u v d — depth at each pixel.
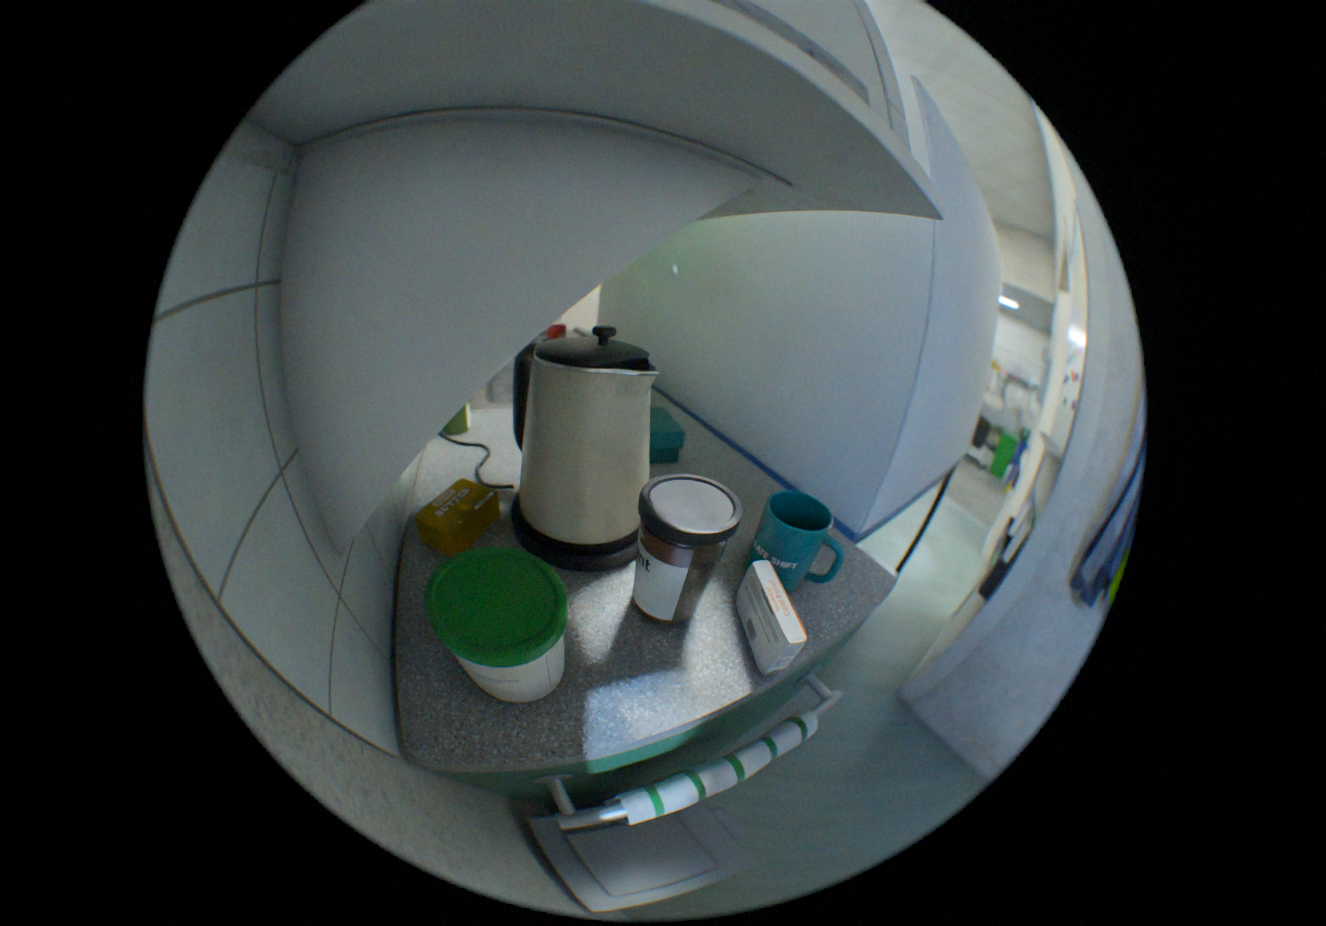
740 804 0.454
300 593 0.090
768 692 0.265
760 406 0.699
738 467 0.617
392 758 0.087
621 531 0.360
